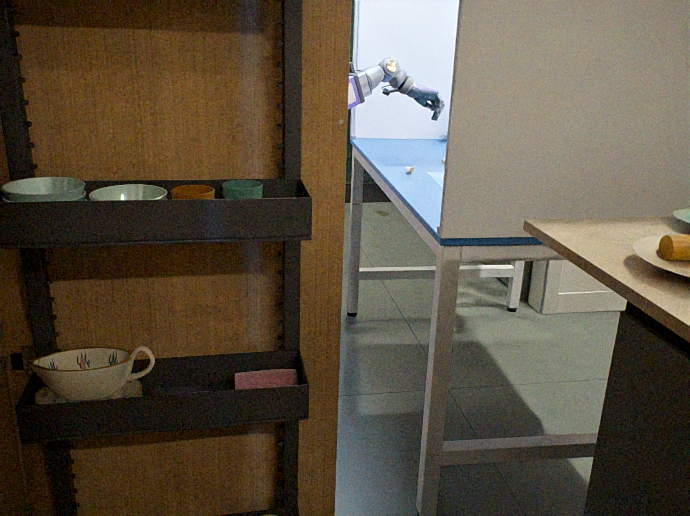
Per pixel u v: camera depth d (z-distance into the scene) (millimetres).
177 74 1046
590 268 966
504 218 1450
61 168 1061
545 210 1457
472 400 2309
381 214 4582
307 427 1316
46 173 1059
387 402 2279
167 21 1018
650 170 1460
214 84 1062
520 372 2511
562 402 2318
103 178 1078
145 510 1309
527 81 1353
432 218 1599
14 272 1103
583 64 1358
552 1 1306
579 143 1415
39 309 1076
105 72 1025
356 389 2354
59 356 1070
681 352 799
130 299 1156
